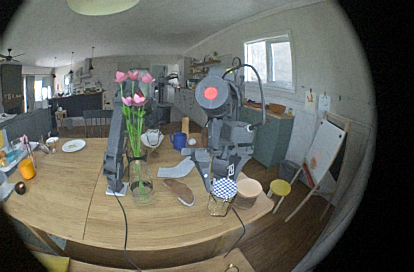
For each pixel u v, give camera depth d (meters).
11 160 0.335
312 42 0.968
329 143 0.649
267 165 1.703
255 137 2.003
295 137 1.584
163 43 5.107
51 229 0.185
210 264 0.357
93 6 0.511
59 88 5.835
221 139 0.277
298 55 1.316
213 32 3.548
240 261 0.338
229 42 3.097
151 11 2.260
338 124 0.780
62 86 5.882
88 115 1.392
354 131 0.528
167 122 4.135
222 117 0.284
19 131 1.291
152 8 2.122
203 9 2.158
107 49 5.013
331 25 0.539
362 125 0.414
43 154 0.600
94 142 0.929
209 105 0.243
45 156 0.588
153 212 0.415
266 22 1.739
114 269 0.276
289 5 1.033
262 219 0.962
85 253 0.498
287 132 1.618
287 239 0.592
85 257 0.460
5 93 1.620
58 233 0.189
